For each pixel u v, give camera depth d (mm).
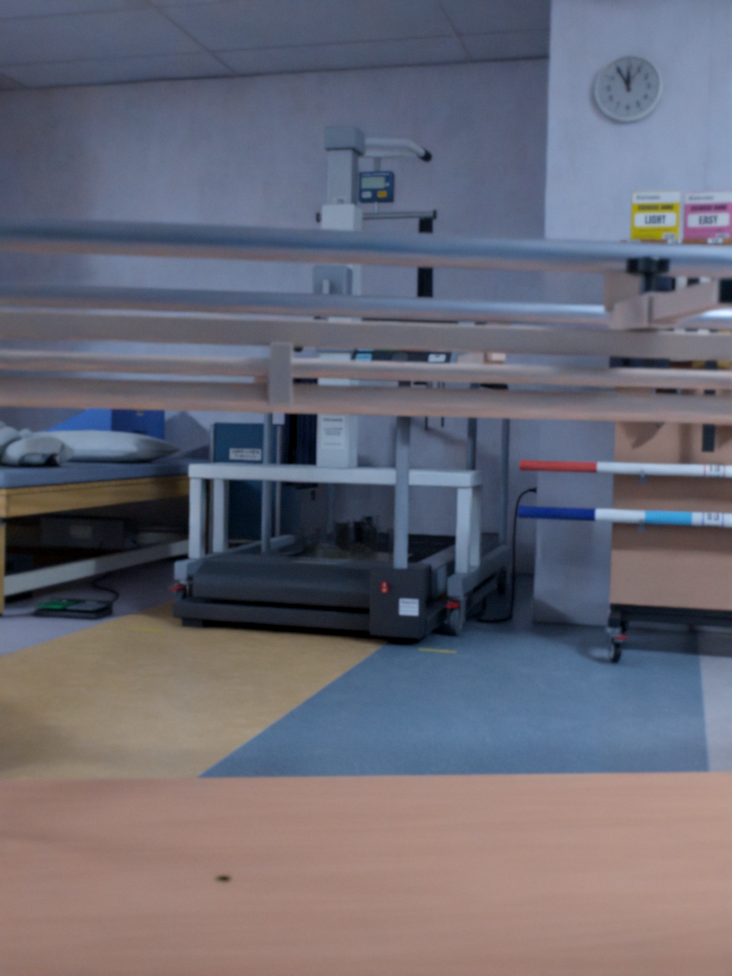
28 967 1388
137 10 5131
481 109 5750
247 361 1215
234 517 5644
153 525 6087
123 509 6335
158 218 6219
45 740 2560
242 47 5617
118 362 1200
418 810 1992
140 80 6196
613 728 2777
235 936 1485
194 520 4327
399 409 2056
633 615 3699
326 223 4236
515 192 5722
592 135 4205
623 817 1980
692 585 3629
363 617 3859
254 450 5605
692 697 3126
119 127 6259
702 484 3610
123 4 5072
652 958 1449
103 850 1773
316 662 3477
